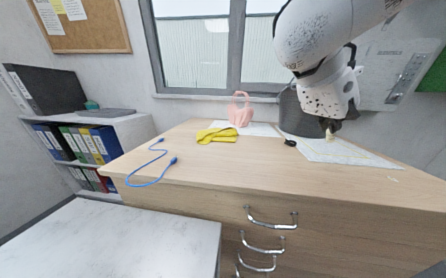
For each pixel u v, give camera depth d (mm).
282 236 344
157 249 222
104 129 802
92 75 926
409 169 355
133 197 361
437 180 311
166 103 944
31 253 211
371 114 786
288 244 359
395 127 800
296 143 474
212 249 225
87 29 781
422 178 317
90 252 215
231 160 370
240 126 704
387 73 624
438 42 552
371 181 299
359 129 836
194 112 945
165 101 938
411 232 273
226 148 448
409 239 283
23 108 777
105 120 739
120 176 308
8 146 773
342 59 189
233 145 475
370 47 593
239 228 357
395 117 775
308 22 111
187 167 329
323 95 227
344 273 387
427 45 561
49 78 793
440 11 564
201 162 355
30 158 860
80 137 806
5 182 772
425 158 861
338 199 246
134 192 350
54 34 820
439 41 550
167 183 296
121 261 205
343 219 284
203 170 319
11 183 794
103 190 1087
